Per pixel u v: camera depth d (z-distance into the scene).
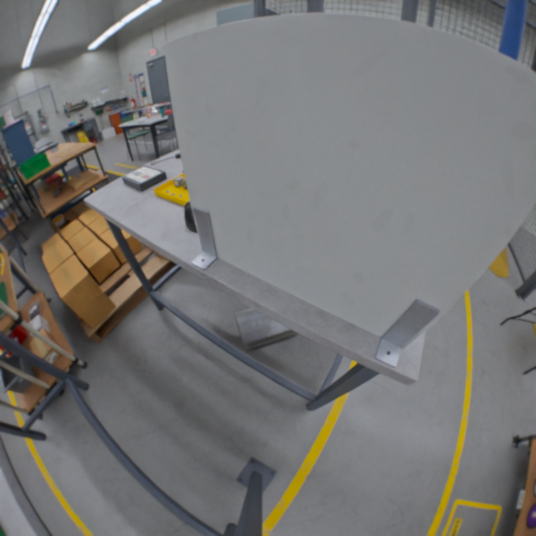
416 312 0.255
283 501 0.640
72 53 3.230
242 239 0.376
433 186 0.161
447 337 1.159
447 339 1.149
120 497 0.567
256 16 1.165
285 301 0.391
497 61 0.060
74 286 0.893
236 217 0.347
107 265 1.332
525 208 0.108
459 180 0.141
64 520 0.368
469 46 0.067
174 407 0.934
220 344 0.990
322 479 0.704
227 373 1.078
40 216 2.305
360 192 0.211
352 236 0.252
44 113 3.603
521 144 0.085
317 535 0.509
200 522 0.467
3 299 0.604
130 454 0.734
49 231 2.005
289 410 0.947
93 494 0.536
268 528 0.547
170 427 0.861
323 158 0.209
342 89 0.151
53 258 1.032
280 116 0.201
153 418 0.882
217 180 0.315
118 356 1.093
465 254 0.175
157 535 0.468
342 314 0.356
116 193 0.704
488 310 1.271
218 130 0.252
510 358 0.958
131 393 0.956
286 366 1.108
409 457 0.714
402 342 0.306
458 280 0.196
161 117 2.700
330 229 0.264
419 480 0.616
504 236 0.136
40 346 0.837
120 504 0.540
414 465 0.678
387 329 0.316
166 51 0.194
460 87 0.094
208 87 0.213
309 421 0.905
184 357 1.127
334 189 0.226
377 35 0.102
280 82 0.174
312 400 0.812
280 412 0.941
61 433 0.711
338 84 0.150
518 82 0.058
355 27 0.105
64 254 1.056
